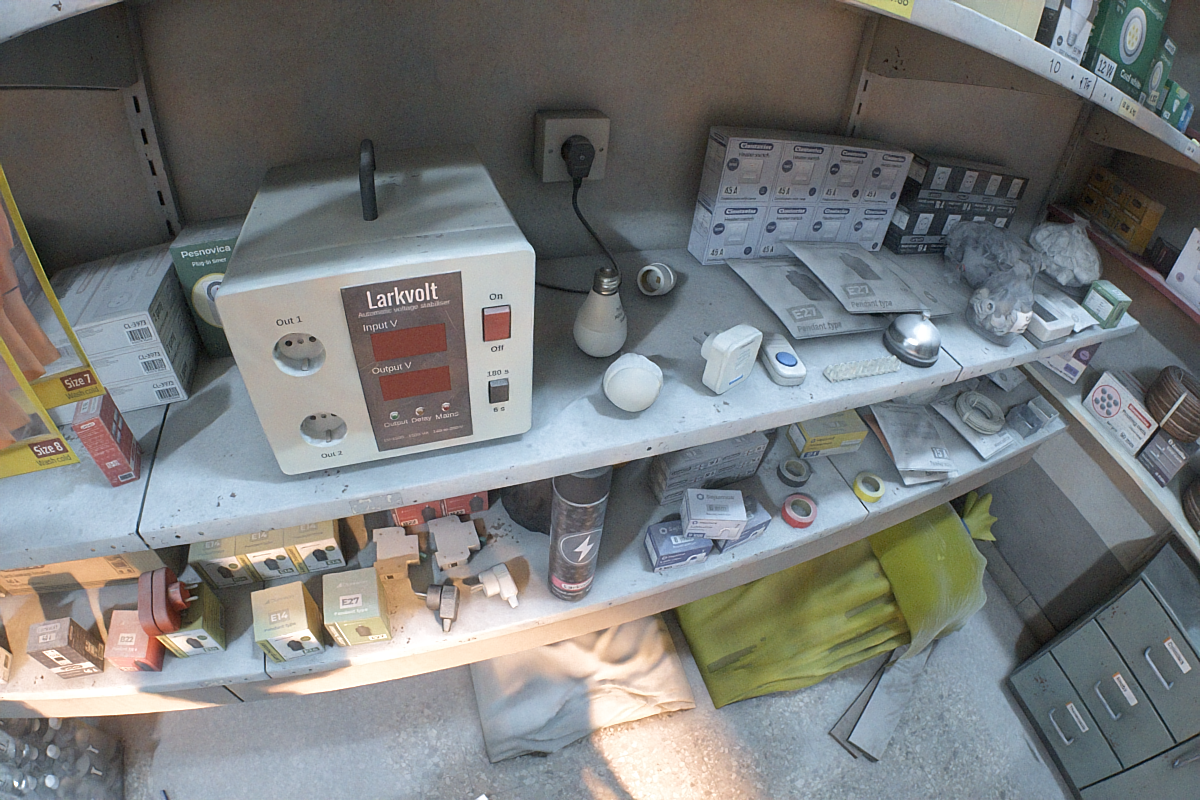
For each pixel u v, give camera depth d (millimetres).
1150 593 918
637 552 836
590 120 639
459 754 1262
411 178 482
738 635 1455
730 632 1469
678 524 820
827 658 1328
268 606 633
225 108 513
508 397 482
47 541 374
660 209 811
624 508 896
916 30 601
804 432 979
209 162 545
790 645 1377
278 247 377
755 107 735
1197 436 838
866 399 641
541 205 746
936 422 1112
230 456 479
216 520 427
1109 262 1170
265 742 1197
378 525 831
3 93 369
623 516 884
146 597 561
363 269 358
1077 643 1128
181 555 738
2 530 369
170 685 594
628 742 1322
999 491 1693
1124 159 1039
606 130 655
